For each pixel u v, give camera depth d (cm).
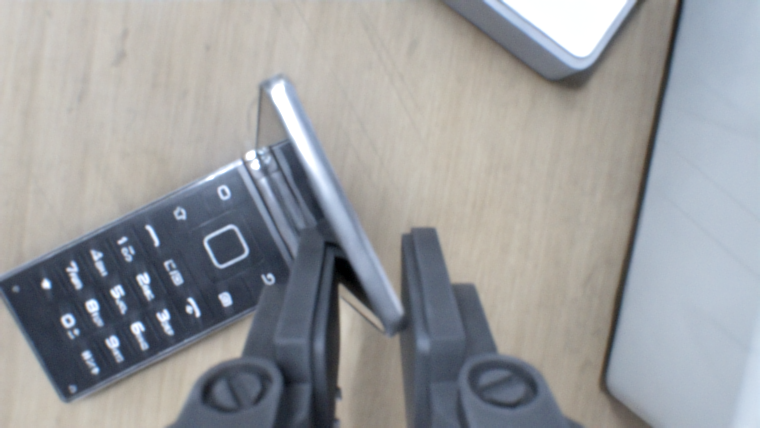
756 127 12.6
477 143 17.4
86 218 16.5
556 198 17.7
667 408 14.0
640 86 17.7
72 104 16.2
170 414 17.2
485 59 17.2
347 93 16.9
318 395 7.9
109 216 16.6
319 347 7.6
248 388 6.9
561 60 15.4
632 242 18.1
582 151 17.7
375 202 17.2
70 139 16.3
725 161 13.4
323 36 16.7
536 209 17.7
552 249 17.9
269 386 7.1
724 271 12.8
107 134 16.4
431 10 16.9
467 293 9.9
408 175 17.3
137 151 16.5
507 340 18.0
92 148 16.4
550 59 15.8
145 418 17.1
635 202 18.0
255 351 8.4
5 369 16.6
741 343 11.9
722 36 14.3
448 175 17.4
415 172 17.3
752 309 11.8
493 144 17.4
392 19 16.9
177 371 17.1
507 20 15.3
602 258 18.0
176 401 17.1
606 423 18.5
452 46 17.1
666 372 14.2
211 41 16.4
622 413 18.5
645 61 17.7
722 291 12.8
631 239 18.1
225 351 17.2
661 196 15.8
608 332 18.3
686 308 13.9
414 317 8.1
